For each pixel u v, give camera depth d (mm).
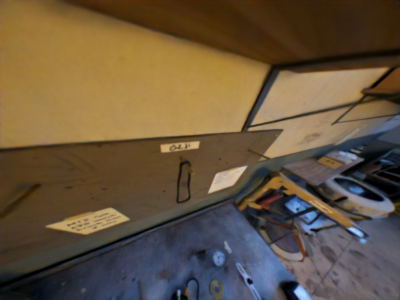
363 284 1092
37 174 190
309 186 1255
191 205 710
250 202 848
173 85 185
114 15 113
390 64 157
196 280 546
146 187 344
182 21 111
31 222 265
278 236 1123
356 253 1318
